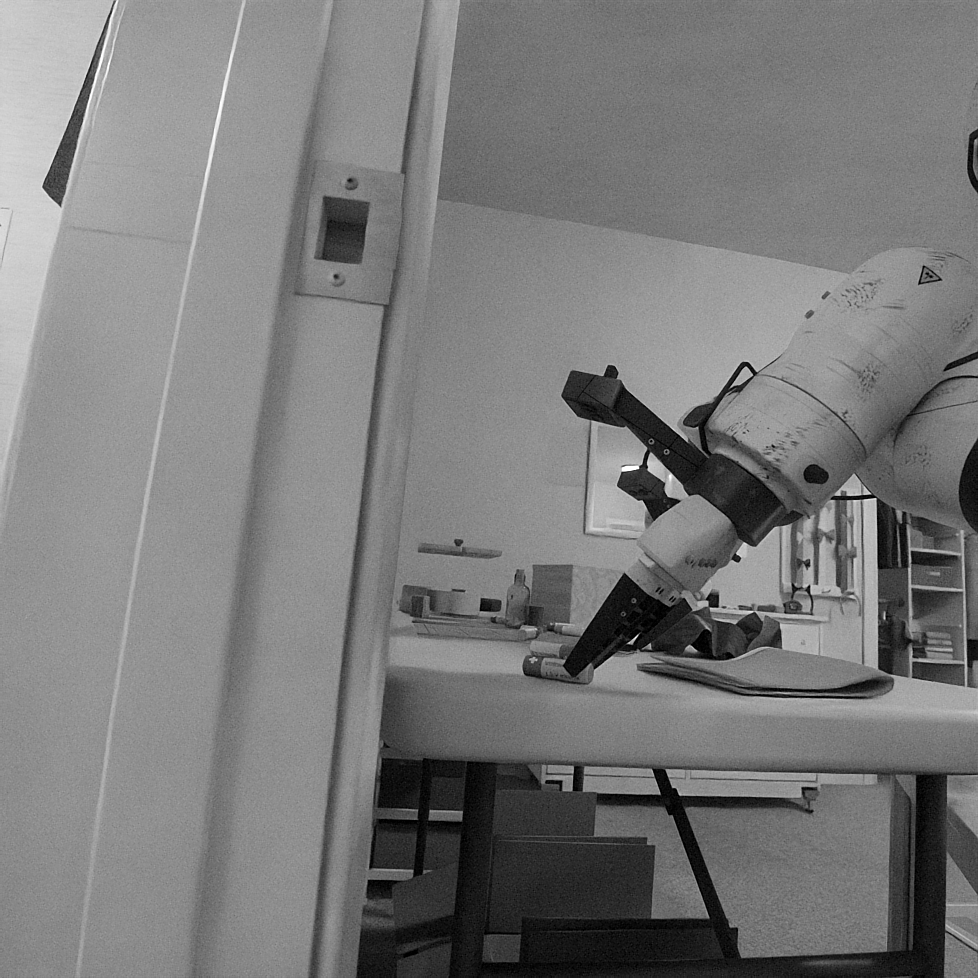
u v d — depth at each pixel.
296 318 0.235
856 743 0.407
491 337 3.122
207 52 0.246
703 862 0.581
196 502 0.209
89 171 0.231
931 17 1.942
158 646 0.201
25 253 1.723
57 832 0.197
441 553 1.188
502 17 2.121
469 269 3.159
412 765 1.621
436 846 1.600
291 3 0.243
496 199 3.154
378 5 0.261
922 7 1.912
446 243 3.162
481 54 2.284
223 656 0.204
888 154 2.573
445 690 0.375
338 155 0.248
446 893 1.177
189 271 0.221
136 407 0.221
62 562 0.210
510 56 2.283
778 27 2.052
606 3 2.033
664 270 3.330
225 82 0.234
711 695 0.415
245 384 0.218
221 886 0.202
